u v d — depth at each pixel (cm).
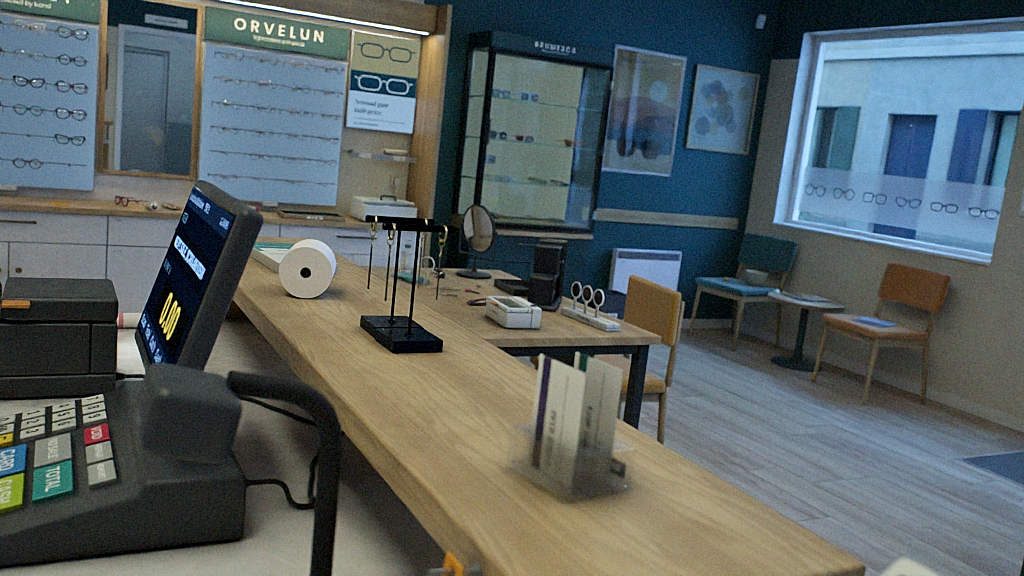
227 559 80.6
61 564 76.6
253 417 118.5
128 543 79.0
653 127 640.5
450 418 76.3
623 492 64.0
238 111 498.7
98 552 77.9
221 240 80.8
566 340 267.4
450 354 98.2
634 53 620.5
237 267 79.6
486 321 277.5
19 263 433.4
